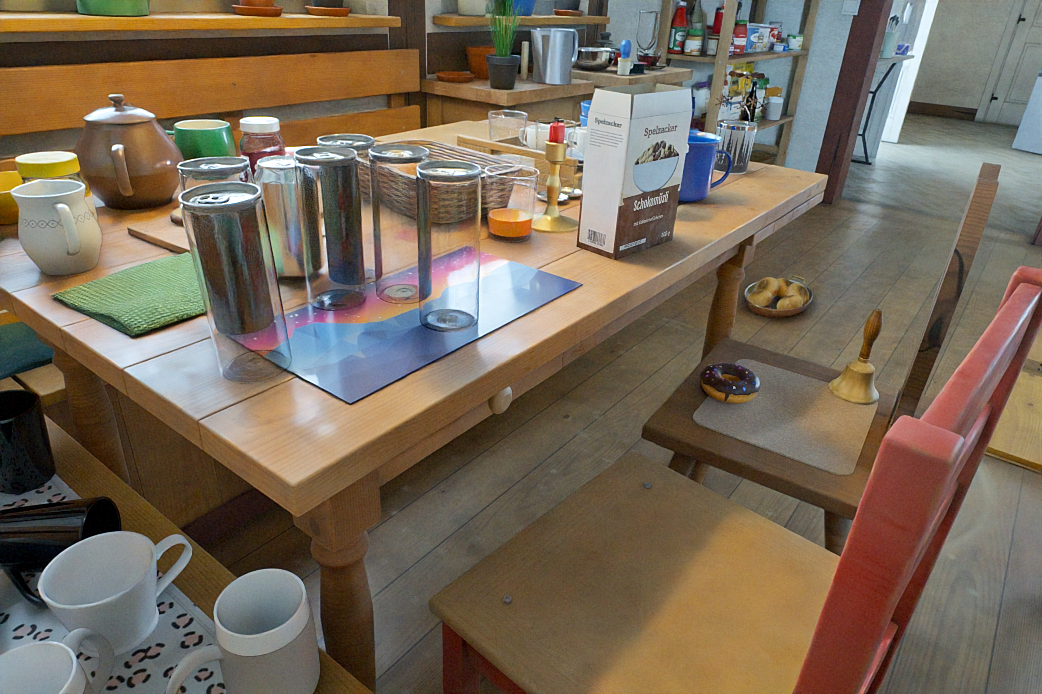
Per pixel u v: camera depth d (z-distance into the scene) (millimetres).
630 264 890
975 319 2667
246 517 1497
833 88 3855
